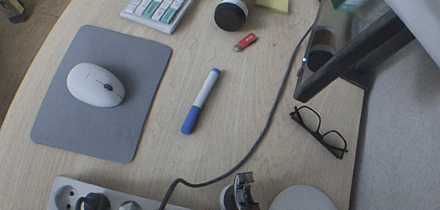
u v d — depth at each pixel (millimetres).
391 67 665
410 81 589
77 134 317
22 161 259
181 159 426
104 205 310
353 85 664
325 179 588
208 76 451
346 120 639
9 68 568
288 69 558
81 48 315
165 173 408
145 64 389
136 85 380
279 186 528
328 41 280
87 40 321
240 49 504
